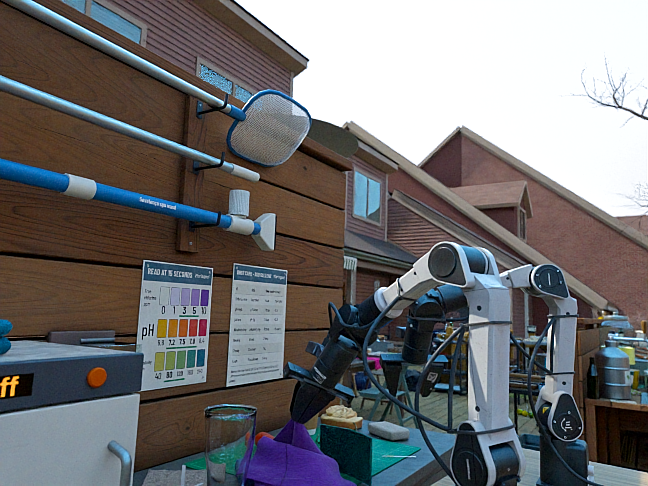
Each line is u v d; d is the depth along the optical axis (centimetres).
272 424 144.7
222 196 130.7
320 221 170.7
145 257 109.7
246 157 137.7
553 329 102.4
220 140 130.9
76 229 96.6
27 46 90.4
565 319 102.9
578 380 288.2
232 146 132.3
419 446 131.6
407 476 107.9
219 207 129.6
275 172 150.3
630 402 278.6
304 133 142.5
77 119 97.7
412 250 1455.3
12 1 80.9
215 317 127.0
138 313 107.7
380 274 1426.9
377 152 1314.3
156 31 747.6
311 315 163.9
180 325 117.0
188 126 119.5
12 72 88.0
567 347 102.2
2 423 52.8
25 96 82.9
